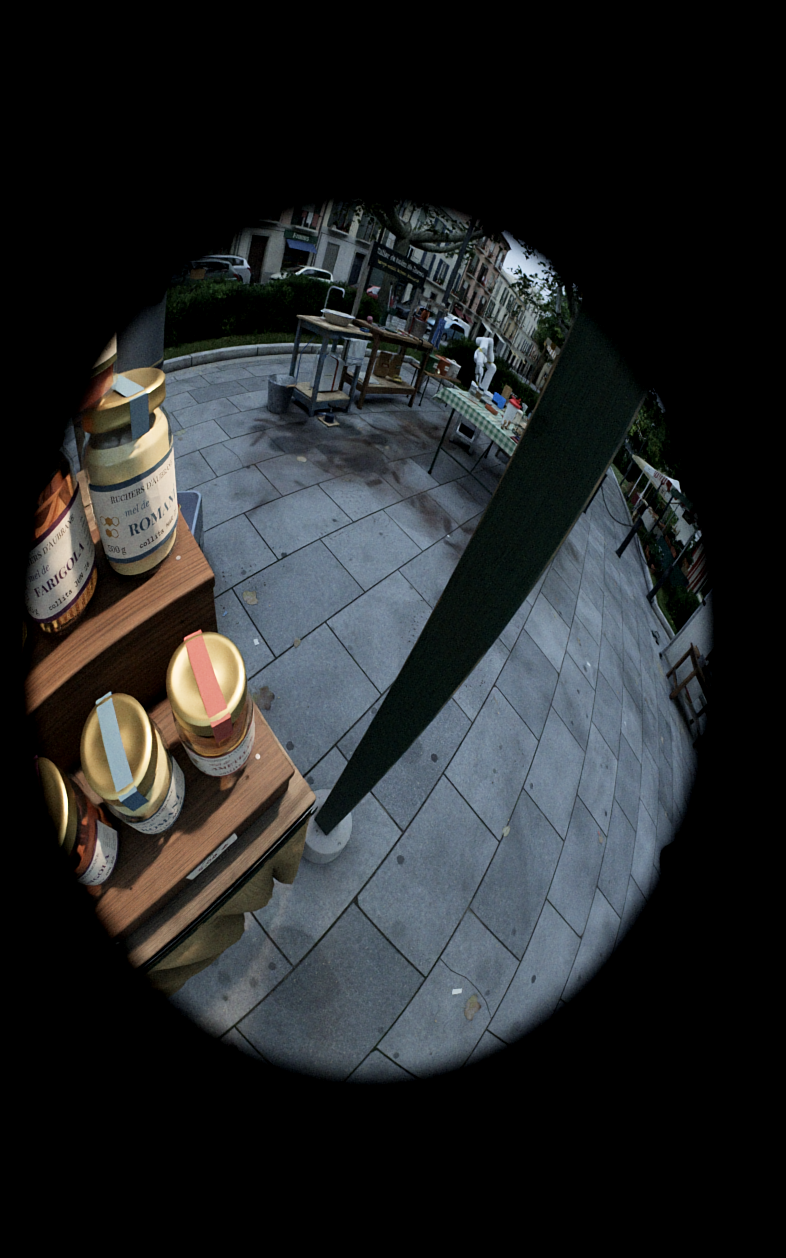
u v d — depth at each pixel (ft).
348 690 4.449
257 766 0.842
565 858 4.028
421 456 9.490
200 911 0.710
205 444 6.431
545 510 0.593
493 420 6.679
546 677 6.074
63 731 0.514
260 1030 1.951
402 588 5.870
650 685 8.348
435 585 6.248
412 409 12.184
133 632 0.609
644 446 100.904
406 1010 2.472
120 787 0.431
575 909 3.556
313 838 2.863
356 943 2.810
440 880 3.451
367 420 9.761
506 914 3.365
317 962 2.581
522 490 0.615
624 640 8.946
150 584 0.672
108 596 0.608
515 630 6.467
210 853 0.684
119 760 0.453
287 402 8.096
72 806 0.379
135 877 0.551
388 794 3.868
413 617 5.584
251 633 4.381
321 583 5.287
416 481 8.368
